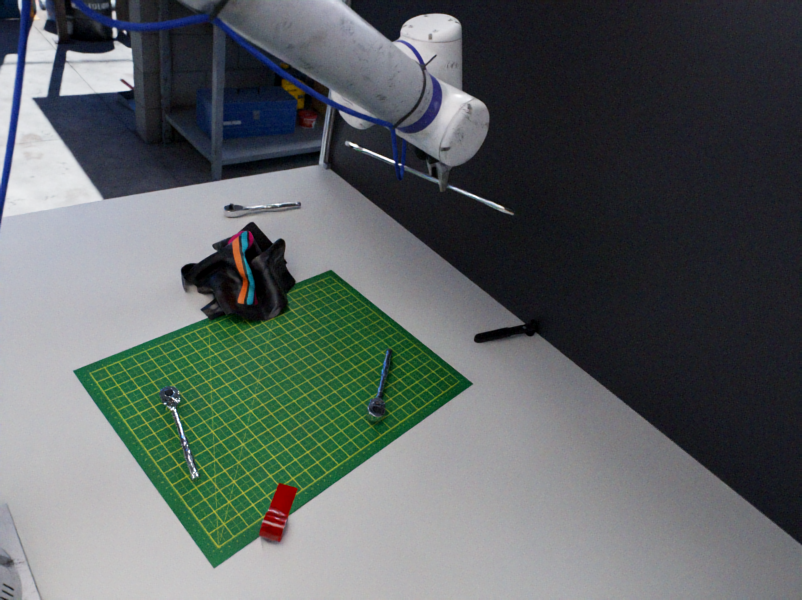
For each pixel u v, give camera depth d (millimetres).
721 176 942
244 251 1170
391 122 747
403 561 833
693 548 953
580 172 1139
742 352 995
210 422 951
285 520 806
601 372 1234
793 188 868
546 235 1244
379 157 1148
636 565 905
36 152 2906
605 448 1094
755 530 1009
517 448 1049
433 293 1379
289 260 1363
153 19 2852
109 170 2913
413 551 849
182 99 3205
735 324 991
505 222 1321
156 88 3071
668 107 976
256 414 985
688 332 1061
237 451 919
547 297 1289
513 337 1308
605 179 1103
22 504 779
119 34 4599
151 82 3035
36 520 766
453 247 1473
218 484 866
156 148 3199
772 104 858
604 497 1001
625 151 1057
